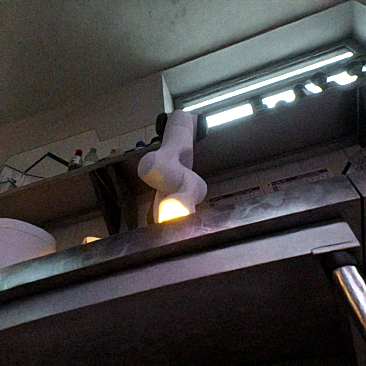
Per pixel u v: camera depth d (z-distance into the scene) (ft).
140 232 2.192
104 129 8.195
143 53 9.265
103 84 9.804
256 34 9.096
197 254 2.072
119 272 2.179
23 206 5.733
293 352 3.083
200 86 9.839
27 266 2.333
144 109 8.247
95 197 5.690
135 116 8.143
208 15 8.720
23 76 9.560
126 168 5.308
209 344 2.945
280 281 2.361
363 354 2.625
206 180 5.429
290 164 5.247
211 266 1.981
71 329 2.652
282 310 2.618
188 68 9.462
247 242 2.015
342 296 1.668
